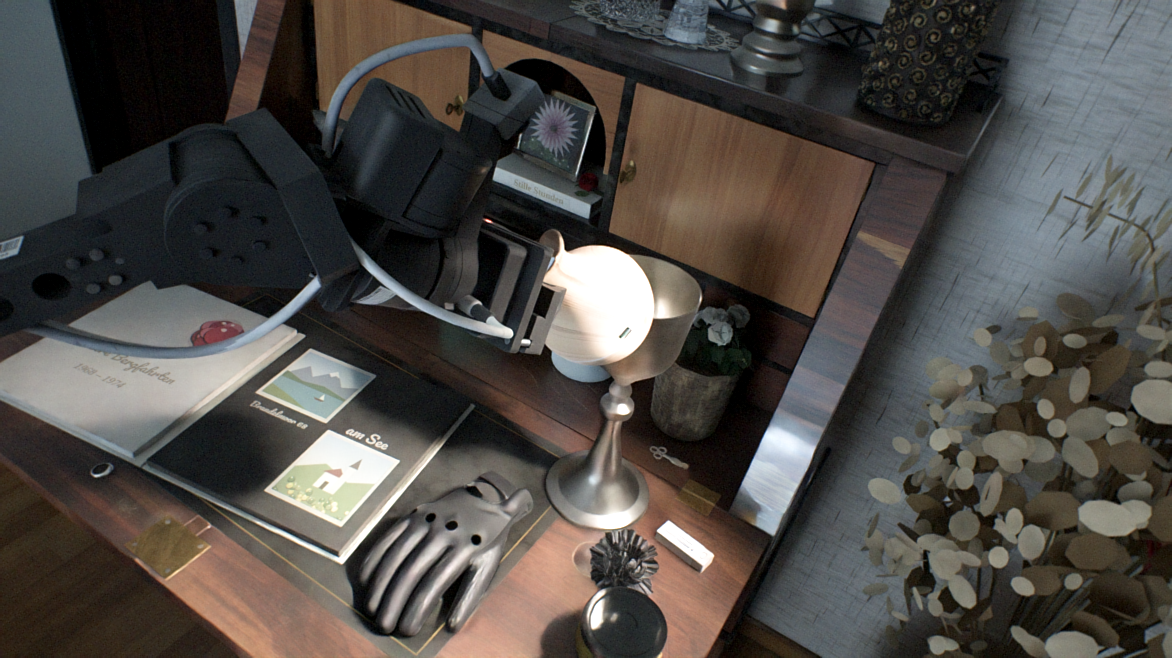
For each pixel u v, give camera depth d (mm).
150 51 2523
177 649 1536
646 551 839
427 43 418
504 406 1055
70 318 1078
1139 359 815
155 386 977
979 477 1283
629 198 1081
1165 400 692
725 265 1048
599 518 908
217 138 401
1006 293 1131
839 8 1079
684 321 752
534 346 512
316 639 753
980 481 1285
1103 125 979
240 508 854
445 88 1166
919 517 929
